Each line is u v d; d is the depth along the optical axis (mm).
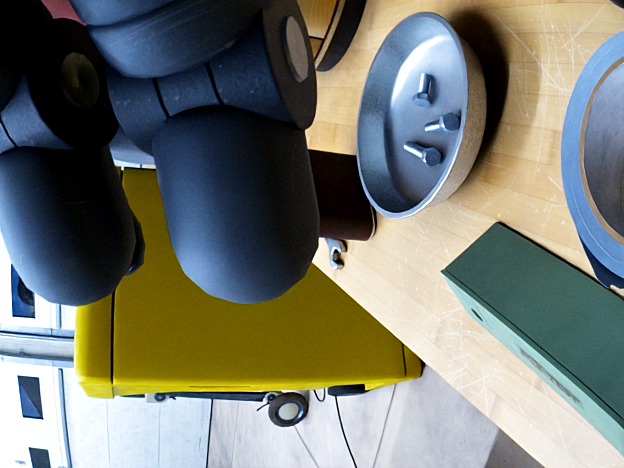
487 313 285
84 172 61
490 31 337
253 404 4258
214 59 52
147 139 60
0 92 51
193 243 59
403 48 399
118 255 65
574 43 260
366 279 496
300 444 3208
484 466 1608
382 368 1970
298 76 59
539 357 243
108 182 65
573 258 264
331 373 1895
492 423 1609
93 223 62
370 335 2005
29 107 53
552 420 263
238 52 52
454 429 1798
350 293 526
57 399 5194
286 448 3445
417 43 390
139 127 59
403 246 438
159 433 5711
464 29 366
